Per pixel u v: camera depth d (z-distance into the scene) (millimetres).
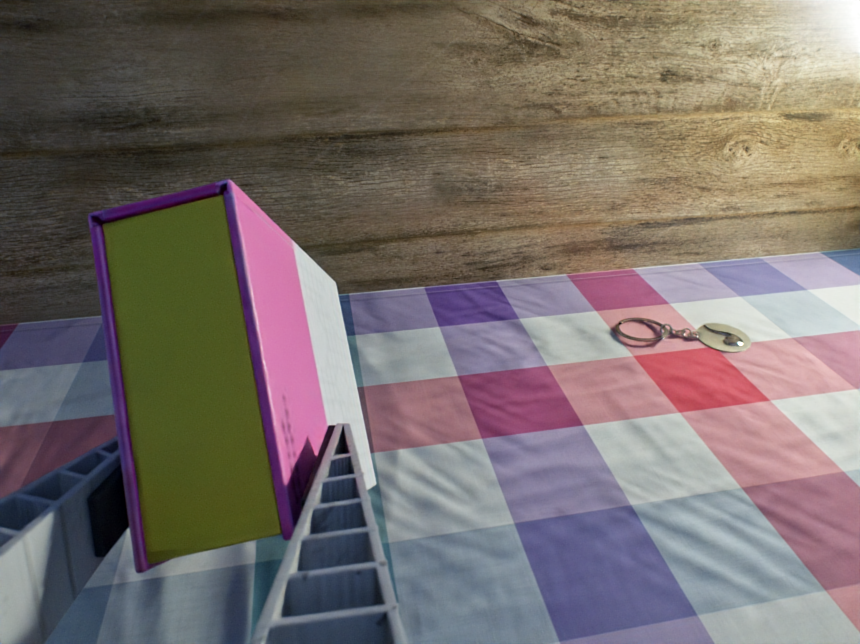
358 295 478
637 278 503
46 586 101
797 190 510
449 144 437
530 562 272
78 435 342
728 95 458
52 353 411
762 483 312
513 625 247
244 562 272
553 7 405
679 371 393
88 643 240
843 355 409
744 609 252
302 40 387
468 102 425
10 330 435
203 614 251
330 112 412
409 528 288
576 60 425
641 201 488
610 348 416
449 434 343
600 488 309
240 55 385
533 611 252
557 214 480
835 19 444
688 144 472
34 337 427
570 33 415
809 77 463
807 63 457
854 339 425
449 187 453
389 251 470
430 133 431
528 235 485
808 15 439
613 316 452
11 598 93
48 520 102
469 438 340
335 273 470
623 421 352
